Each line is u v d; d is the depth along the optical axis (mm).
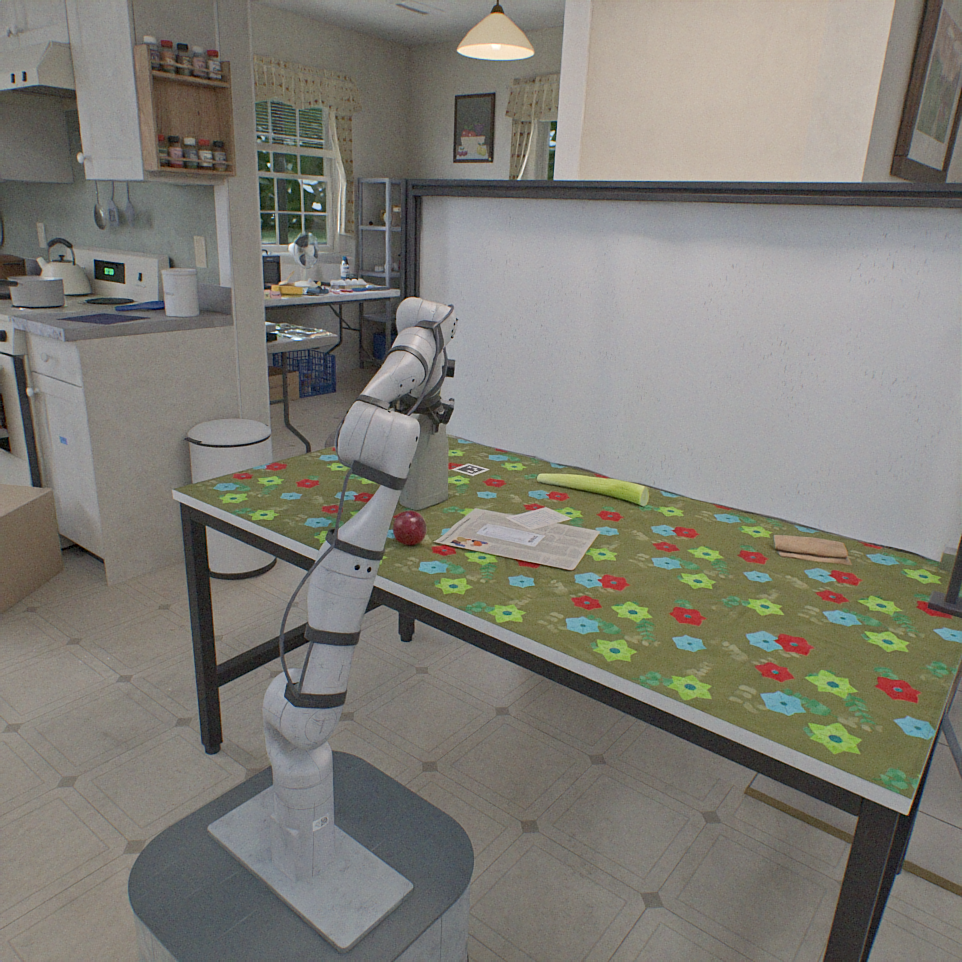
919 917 1565
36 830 1692
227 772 1888
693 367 1739
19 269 3667
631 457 1886
